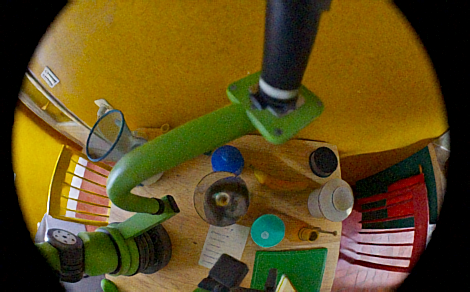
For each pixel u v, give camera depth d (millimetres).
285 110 92
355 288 554
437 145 192
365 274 596
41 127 612
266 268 282
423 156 273
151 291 253
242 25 173
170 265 300
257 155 427
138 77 290
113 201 106
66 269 58
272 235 310
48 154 735
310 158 393
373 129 318
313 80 244
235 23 171
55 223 425
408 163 384
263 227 321
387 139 335
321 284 232
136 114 453
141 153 88
